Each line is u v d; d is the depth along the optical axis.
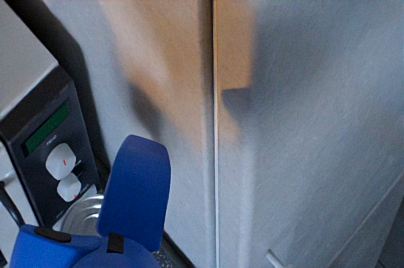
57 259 0.555
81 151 1.006
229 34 0.593
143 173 0.613
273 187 0.809
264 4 0.541
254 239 0.867
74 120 0.949
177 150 0.855
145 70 0.793
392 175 1.353
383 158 1.197
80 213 0.721
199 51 0.658
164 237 1.134
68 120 0.938
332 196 1.059
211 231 0.946
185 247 1.068
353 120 0.914
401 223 2.081
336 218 1.169
